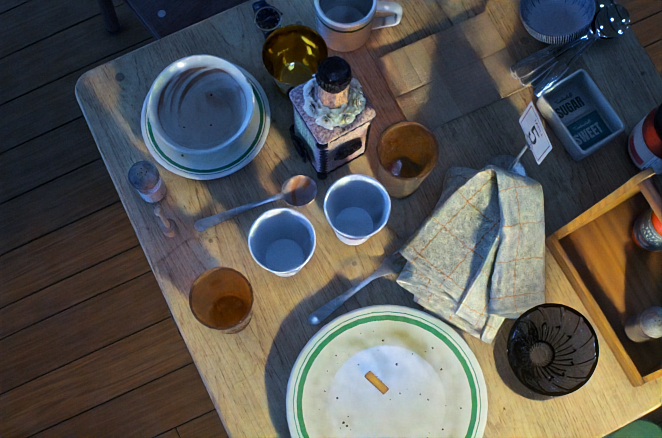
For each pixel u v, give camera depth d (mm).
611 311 1259
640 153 1260
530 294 1254
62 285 2035
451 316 1254
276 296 1273
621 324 1255
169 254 1285
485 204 1260
